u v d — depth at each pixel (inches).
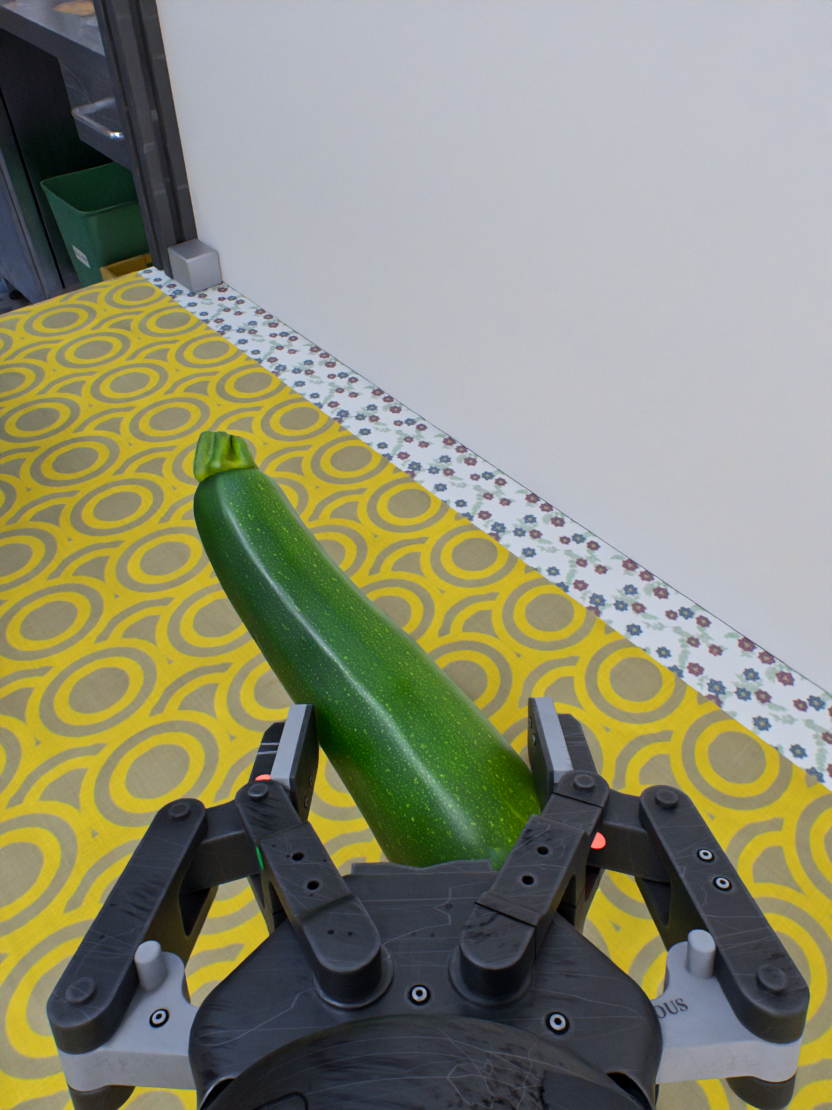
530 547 21.56
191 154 28.92
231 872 7.38
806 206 13.64
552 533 21.97
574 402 20.08
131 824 15.72
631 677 18.52
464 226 20.07
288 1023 5.27
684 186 15.12
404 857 8.47
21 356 27.62
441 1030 4.09
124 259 69.37
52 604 19.70
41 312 29.79
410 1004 5.35
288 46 21.95
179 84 27.24
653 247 16.25
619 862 7.24
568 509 22.28
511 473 23.48
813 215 13.62
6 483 22.87
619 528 21.05
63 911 14.53
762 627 18.92
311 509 22.39
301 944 5.78
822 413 15.20
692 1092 12.80
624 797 7.45
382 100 20.17
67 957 13.99
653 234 16.11
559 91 16.19
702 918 5.87
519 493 23.14
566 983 5.45
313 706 9.07
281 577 9.66
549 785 7.71
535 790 8.64
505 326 20.67
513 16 16.19
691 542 19.34
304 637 9.36
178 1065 5.41
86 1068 5.44
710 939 5.69
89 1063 5.44
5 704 17.62
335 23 20.14
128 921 6.10
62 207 67.45
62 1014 5.38
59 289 77.35
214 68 25.18
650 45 14.35
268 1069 4.17
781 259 14.39
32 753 16.78
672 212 15.57
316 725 9.25
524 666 18.67
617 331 17.97
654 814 6.94
